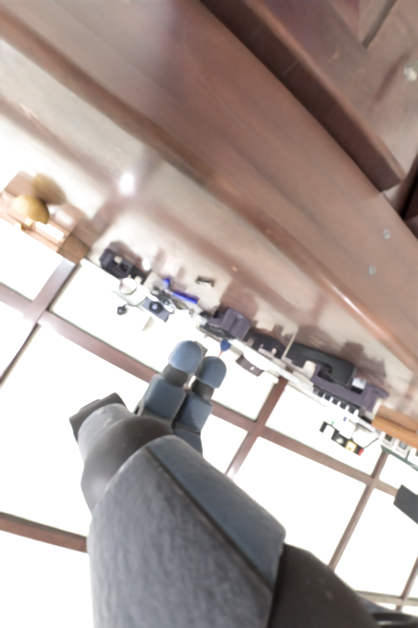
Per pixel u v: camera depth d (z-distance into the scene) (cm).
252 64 9.7
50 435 67.0
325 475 103.2
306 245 8.5
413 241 13.7
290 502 97.0
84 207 19.6
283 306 14.8
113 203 14.4
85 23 7.5
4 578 62.8
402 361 11.6
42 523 66.2
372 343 11.7
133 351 74.8
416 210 13.0
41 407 66.1
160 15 8.3
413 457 31.7
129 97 6.4
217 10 9.2
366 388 20.2
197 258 15.8
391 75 10.9
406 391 15.8
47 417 66.7
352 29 10.5
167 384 8.0
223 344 66.0
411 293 13.6
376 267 12.5
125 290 57.5
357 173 11.9
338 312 10.8
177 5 8.6
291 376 52.7
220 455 85.4
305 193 10.8
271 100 10.1
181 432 7.7
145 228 15.8
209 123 9.1
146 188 10.1
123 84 6.3
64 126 8.6
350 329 11.8
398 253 13.2
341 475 106.7
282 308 15.3
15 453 63.9
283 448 94.6
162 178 8.6
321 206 11.1
